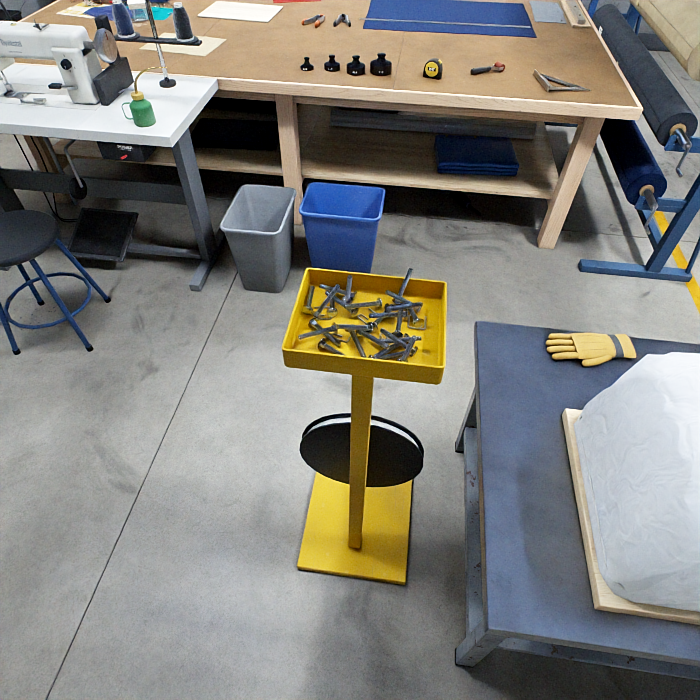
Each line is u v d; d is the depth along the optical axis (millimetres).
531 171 2667
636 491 863
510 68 2251
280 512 1676
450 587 1527
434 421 1925
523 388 1266
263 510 1680
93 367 2076
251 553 1586
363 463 1144
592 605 932
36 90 2016
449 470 1788
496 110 2179
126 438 1855
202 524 1645
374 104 2232
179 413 1932
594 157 3322
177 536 1618
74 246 2430
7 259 1757
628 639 896
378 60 2152
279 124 2341
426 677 1373
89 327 2227
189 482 1743
